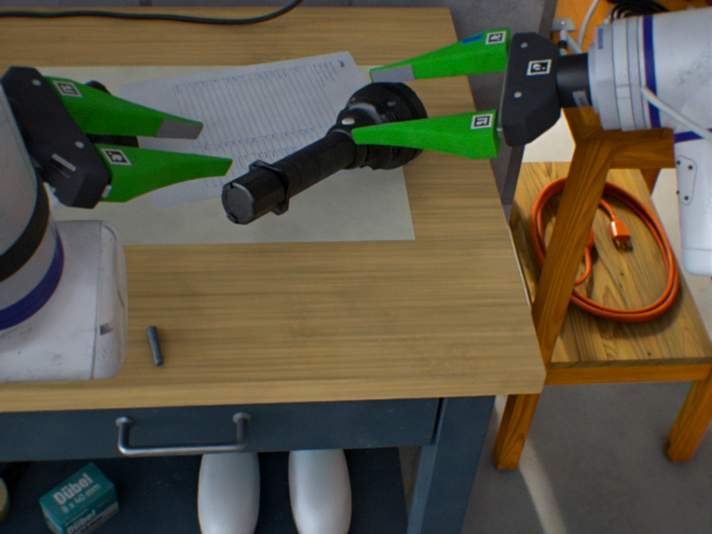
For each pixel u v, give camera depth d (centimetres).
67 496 145.1
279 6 133.7
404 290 98.3
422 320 95.8
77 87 80.8
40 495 152.9
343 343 93.4
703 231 87.9
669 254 181.0
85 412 96.2
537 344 94.6
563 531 178.5
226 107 116.0
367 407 99.3
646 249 185.2
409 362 92.3
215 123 114.0
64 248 59.8
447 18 131.5
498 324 96.0
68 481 146.8
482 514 180.0
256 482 149.5
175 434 99.9
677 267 182.4
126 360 90.7
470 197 108.1
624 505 182.8
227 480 146.3
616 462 189.0
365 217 105.0
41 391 88.0
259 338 93.2
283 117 115.4
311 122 115.1
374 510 154.4
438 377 91.4
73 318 59.7
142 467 157.2
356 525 152.5
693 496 184.9
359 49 125.6
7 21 125.7
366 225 104.2
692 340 170.7
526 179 196.6
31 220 51.4
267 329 94.0
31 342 59.9
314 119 115.5
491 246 103.2
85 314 59.8
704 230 87.8
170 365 90.6
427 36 128.4
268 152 111.1
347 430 101.8
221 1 132.4
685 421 182.1
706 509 183.1
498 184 159.6
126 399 89.8
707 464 189.8
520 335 95.2
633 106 89.2
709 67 85.9
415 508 118.8
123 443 95.4
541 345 161.1
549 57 94.7
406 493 182.1
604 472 187.4
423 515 114.3
